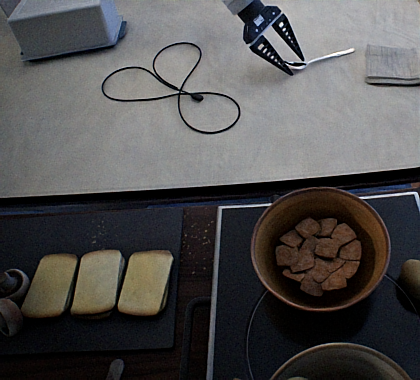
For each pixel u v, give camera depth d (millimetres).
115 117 855
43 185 713
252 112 863
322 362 345
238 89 920
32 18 942
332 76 953
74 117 856
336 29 1110
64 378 398
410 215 512
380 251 424
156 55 1022
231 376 370
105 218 552
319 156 770
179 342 435
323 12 1182
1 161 757
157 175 736
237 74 962
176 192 723
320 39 1072
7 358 410
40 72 987
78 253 509
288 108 871
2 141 800
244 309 423
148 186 717
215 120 845
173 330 439
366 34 1091
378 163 755
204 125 835
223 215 515
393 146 787
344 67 979
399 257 468
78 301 449
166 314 453
